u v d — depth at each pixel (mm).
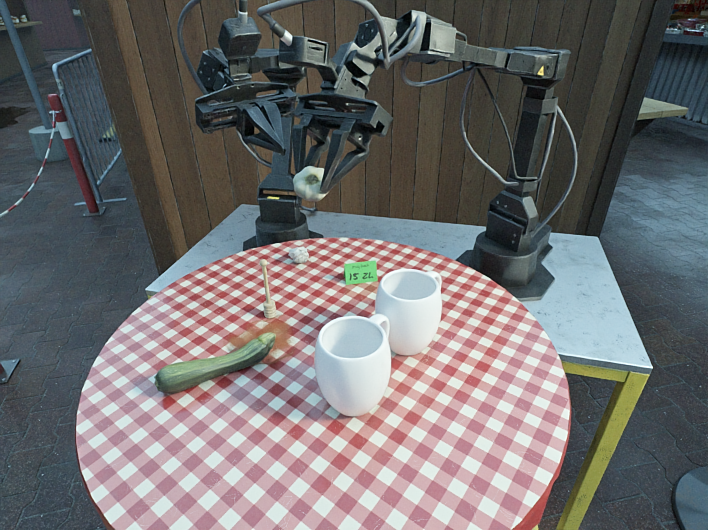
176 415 590
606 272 981
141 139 1739
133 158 1769
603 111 2109
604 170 2274
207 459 533
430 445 539
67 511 1572
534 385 615
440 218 2227
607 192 2343
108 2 1511
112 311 2554
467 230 1169
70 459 1746
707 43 4739
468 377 630
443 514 469
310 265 900
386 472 511
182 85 1683
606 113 2118
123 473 521
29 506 1593
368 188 2061
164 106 1708
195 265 1061
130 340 721
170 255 2015
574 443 1737
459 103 1942
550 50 722
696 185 3817
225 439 556
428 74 1851
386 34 559
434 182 2116
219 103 631
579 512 971
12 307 2619
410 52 578
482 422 565
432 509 474
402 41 580
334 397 543
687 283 2611
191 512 479
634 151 4610
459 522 462
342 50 562
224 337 720
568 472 1635
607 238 3092
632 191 3757
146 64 1625
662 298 2499
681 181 3900
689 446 1713
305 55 494
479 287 816
